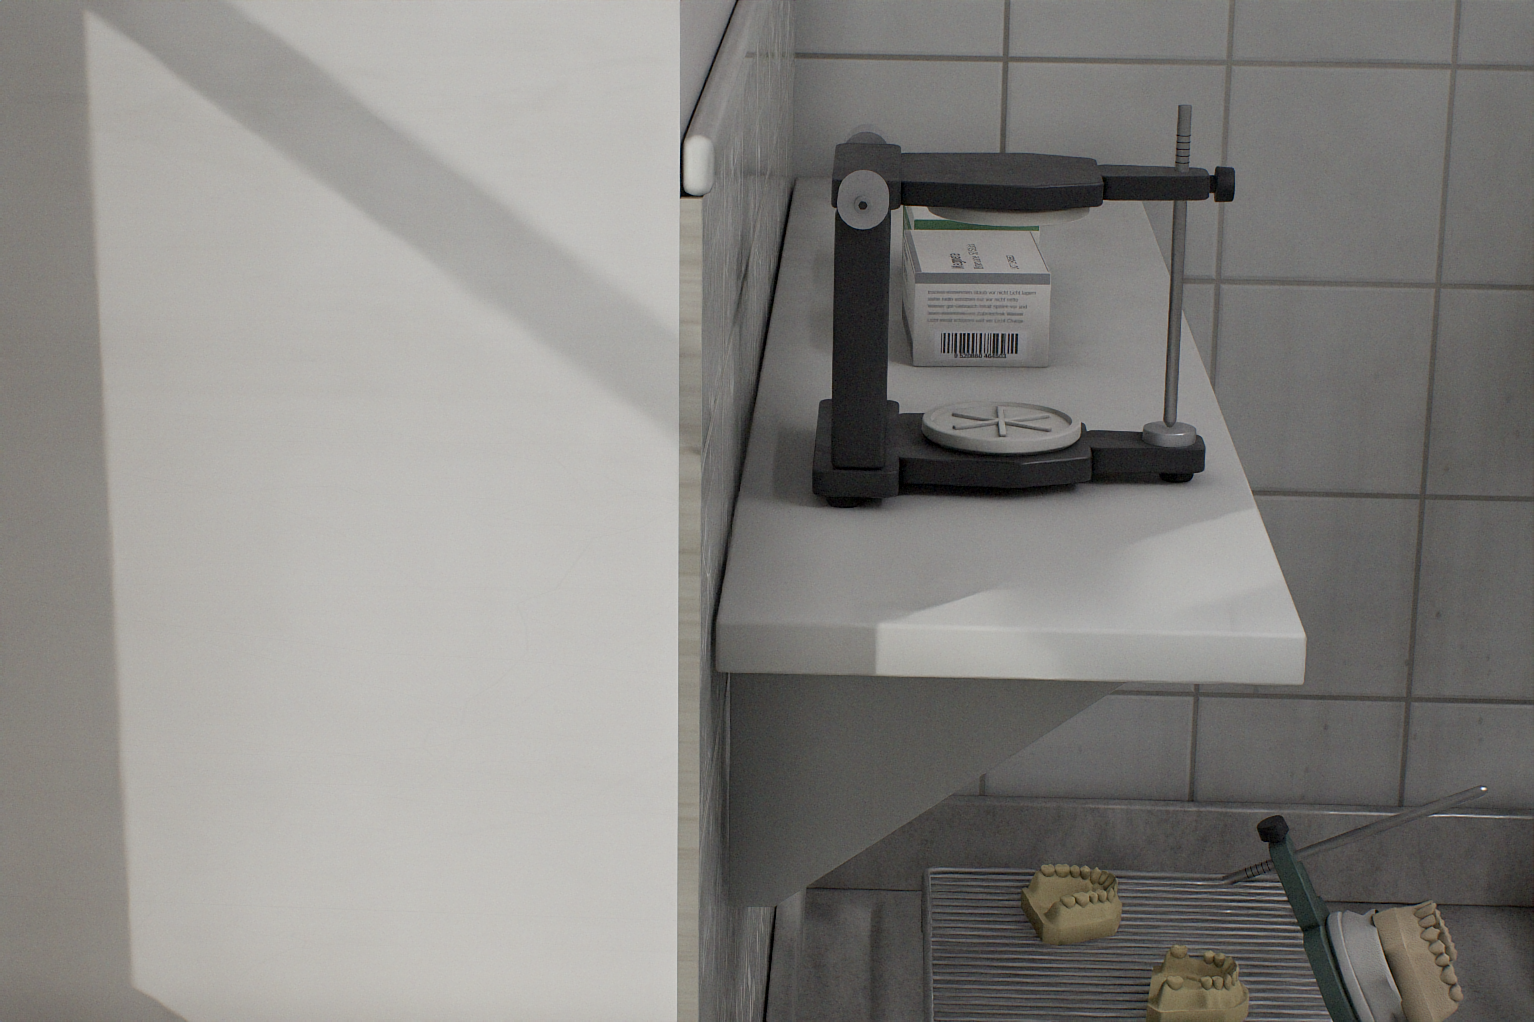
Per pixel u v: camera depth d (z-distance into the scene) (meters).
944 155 1.443
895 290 1.825
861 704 1.380
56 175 1.136
